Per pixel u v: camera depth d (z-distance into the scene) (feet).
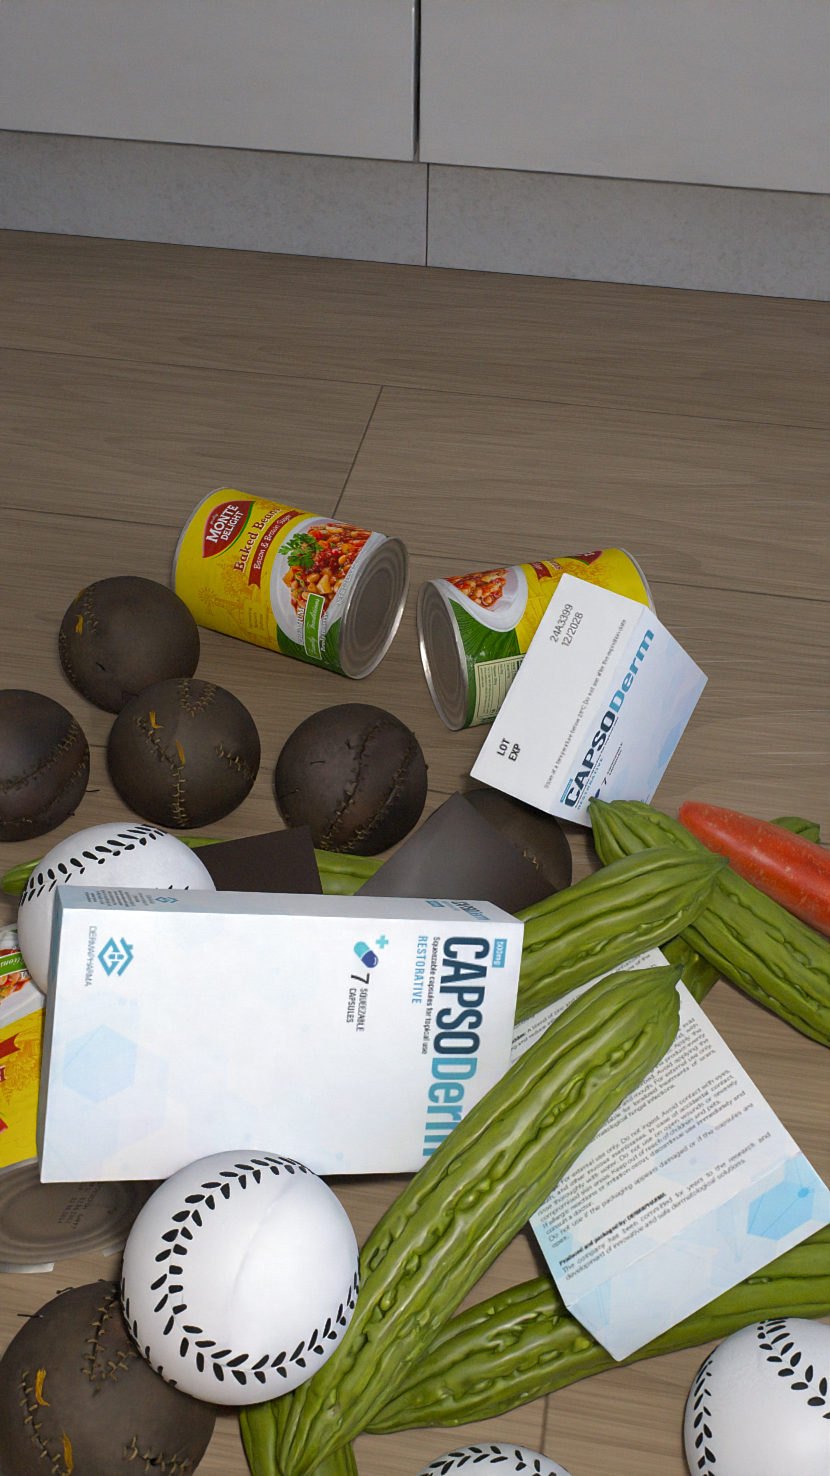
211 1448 1.479
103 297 3.419
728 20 2.866
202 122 3.208
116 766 2.015
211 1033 1.401
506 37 2.965
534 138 3.100
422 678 2.391
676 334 3.307
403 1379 1.389
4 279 3.485
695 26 2.884
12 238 3.660
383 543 2.256
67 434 2.955
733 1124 1.399
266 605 2.270
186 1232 1.248
